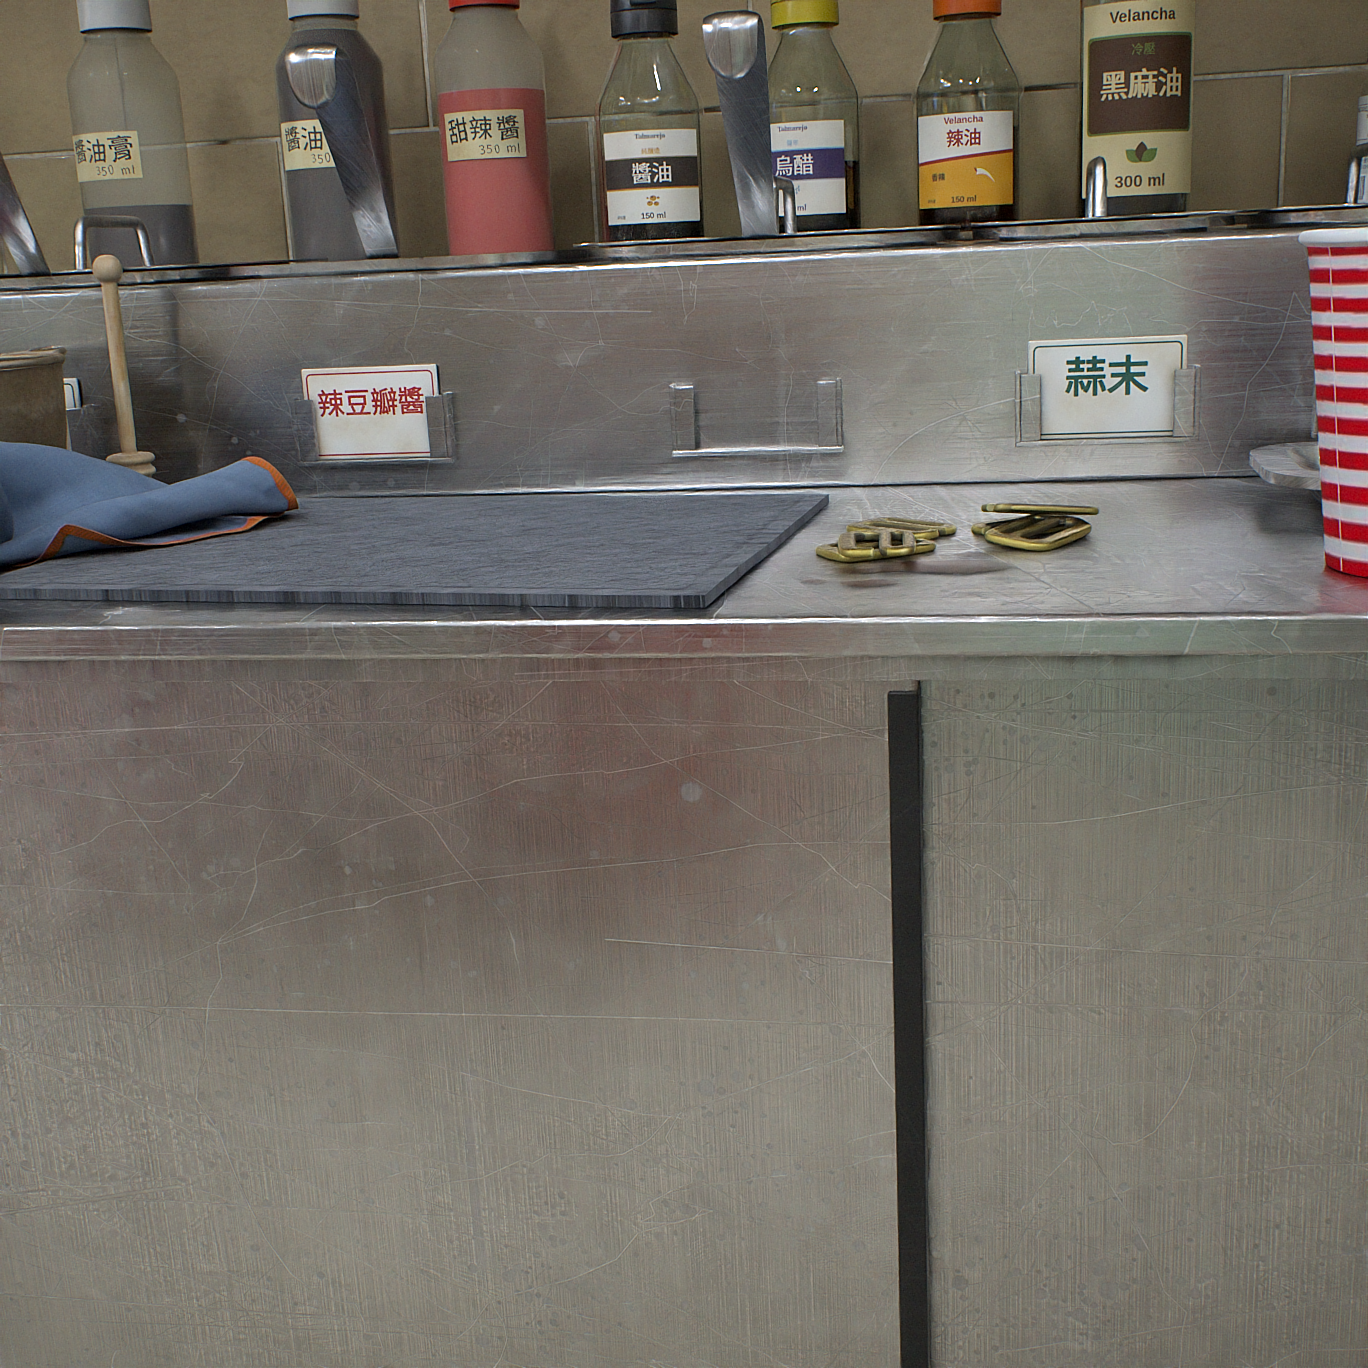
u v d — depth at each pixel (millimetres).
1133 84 843
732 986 519
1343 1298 529
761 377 710
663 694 499
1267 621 452
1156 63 840
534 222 951
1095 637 461
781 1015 519
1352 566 491
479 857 524
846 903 506
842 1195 531
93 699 534
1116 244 671
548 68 1031
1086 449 694
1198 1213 530
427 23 1037
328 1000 547
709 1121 533
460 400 737
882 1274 536
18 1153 585
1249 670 462
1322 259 475
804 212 899
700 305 707
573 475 736
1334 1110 513
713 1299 550
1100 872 507
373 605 522
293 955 545
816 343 703
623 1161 542
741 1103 529
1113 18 839
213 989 554
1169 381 678
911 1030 511
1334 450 487
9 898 559
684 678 492
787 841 504
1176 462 689
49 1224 591
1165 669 466
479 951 532
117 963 558
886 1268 535
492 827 520
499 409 734
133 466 736
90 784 542
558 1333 564
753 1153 533
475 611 505
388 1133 556
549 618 491
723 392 715
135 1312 594
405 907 533
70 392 765
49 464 650
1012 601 481
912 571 531
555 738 509
